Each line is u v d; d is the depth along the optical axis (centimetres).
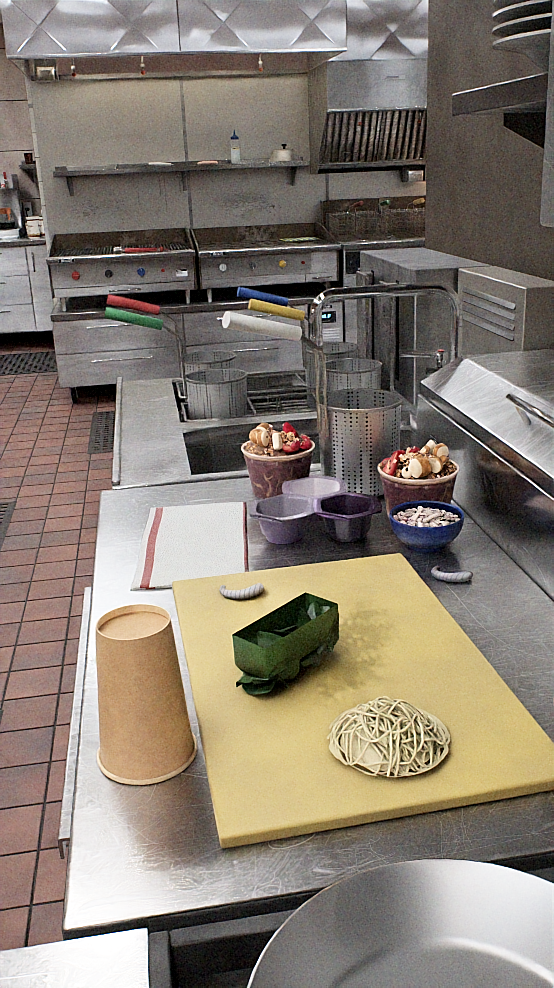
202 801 73.5
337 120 587.6
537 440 111.3
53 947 60.5
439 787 72.1
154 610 78.0
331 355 209.5
